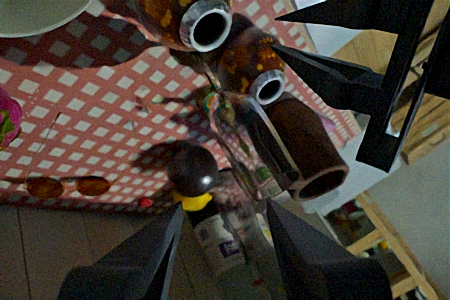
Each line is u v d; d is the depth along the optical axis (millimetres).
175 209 152
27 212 495
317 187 570
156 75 408
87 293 90
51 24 233
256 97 386
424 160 2666
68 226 541
